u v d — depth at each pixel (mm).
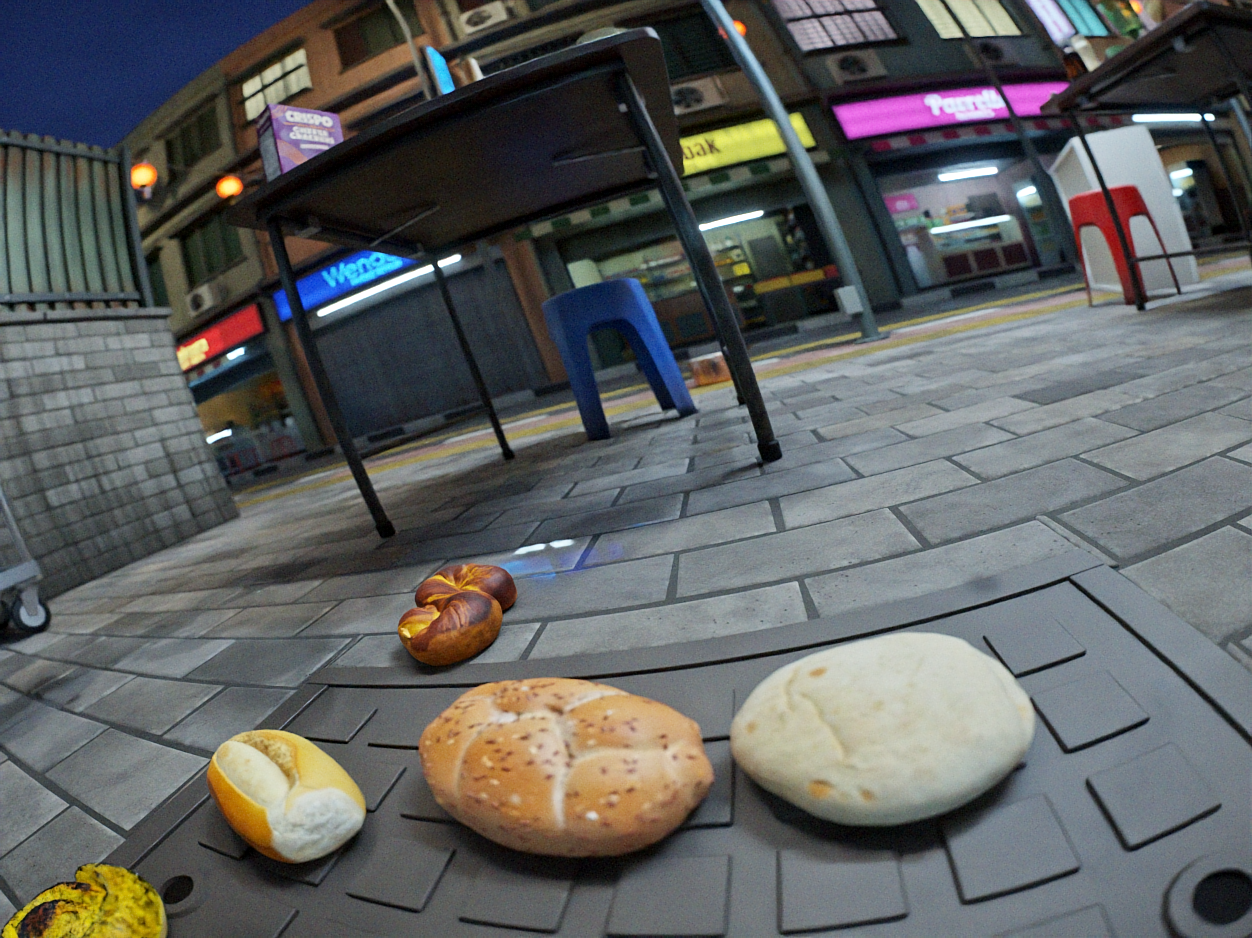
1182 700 127
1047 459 430
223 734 310
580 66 636
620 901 140
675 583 445
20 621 679
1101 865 81
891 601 311
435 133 707
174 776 252
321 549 940
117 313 1575
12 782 212
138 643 566
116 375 1559
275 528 1377
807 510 518
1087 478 360
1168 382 487
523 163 975
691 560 482
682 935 117
